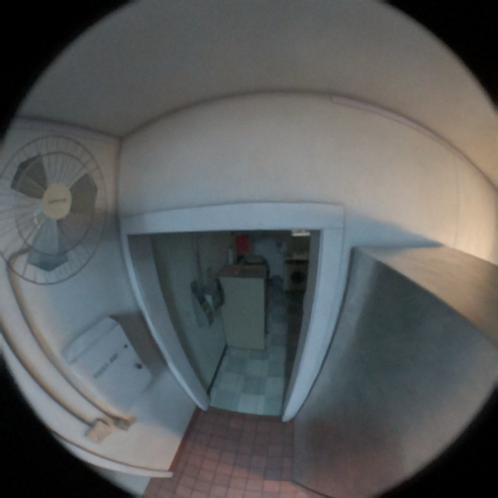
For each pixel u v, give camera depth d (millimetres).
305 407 695
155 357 764
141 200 558
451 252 303
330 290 533
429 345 111
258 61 234
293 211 485
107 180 489
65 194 162
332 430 270
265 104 411
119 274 611
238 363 1873
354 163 427
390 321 239
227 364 1844
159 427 467
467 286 102
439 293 128
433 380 66
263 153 463
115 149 482
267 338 2400
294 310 3169
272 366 1810
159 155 500
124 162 523
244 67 259
